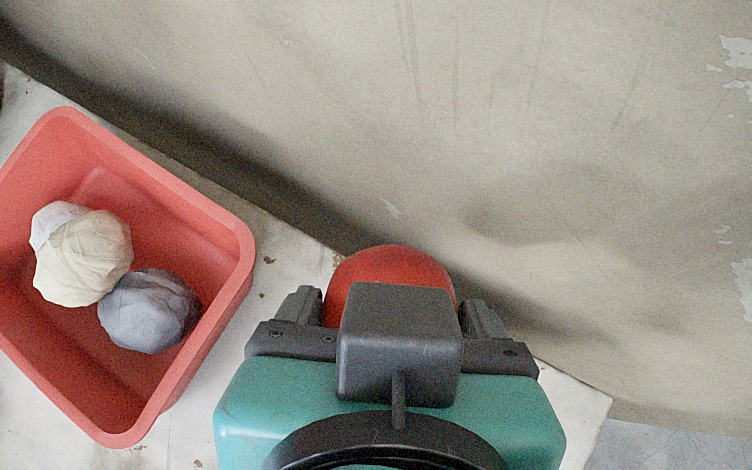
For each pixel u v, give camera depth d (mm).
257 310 316
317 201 410
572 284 284
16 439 269
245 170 439
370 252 200
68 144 294
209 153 451
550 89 146
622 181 168
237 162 428
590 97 139
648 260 208
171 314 264
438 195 271
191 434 287
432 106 192
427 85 180
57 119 270
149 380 292
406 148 238
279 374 118
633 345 325
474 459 88
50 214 275
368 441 86
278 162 366
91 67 387
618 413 613
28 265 304
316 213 449
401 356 104
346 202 370
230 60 243
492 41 140
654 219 177
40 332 264
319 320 202
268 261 327
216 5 197
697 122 120
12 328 238
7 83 355
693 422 444
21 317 261
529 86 151
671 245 185
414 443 86
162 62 292
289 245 331
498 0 124
